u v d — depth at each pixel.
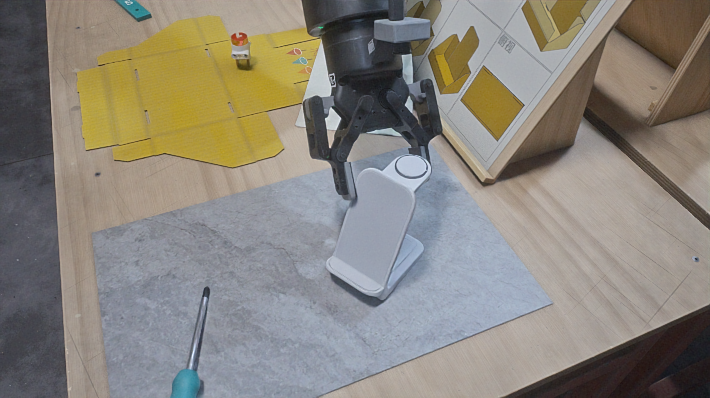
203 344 0.513
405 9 0.512
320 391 0.484
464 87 0.714
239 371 0.495
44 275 1.516
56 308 1.445
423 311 0.543
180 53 0.856
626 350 0.703
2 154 1.854
